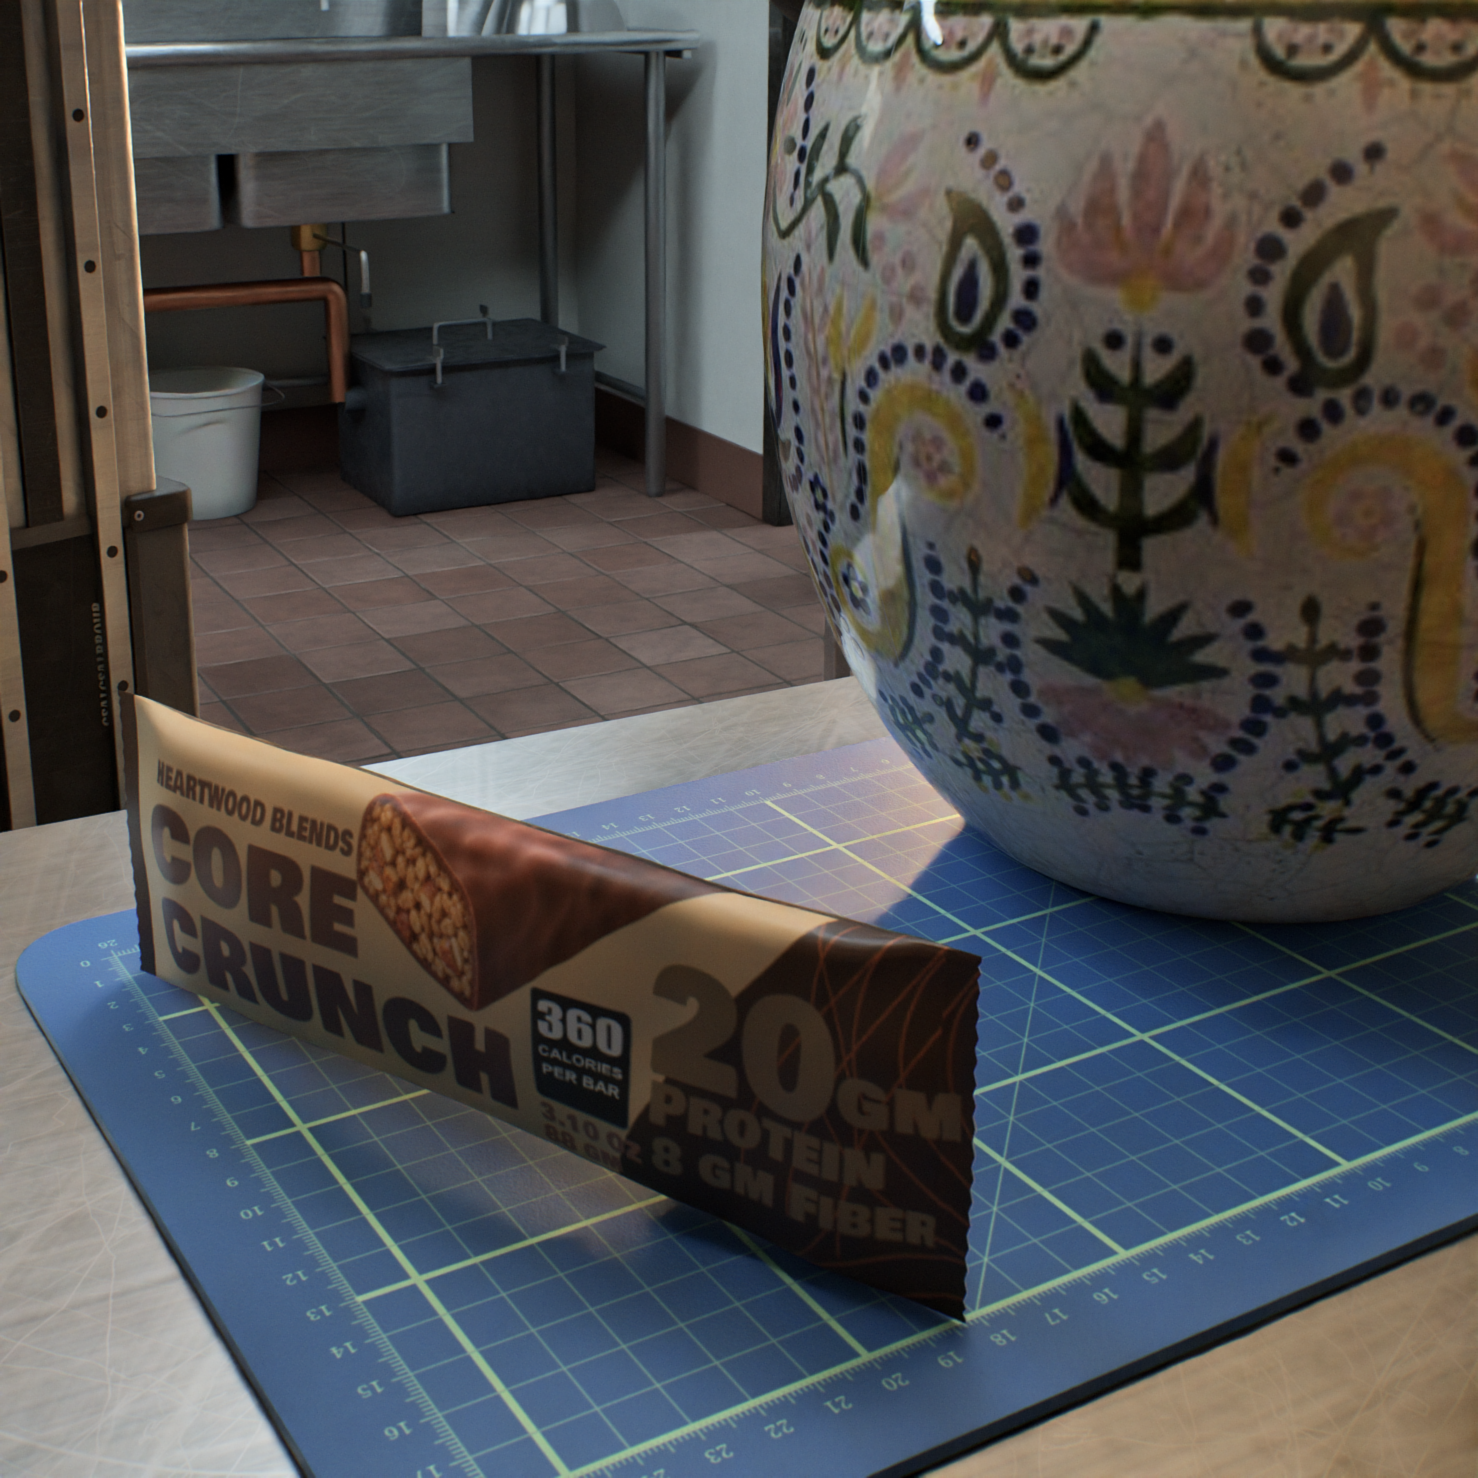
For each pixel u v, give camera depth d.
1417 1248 0.333
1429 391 0.348
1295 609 0.365
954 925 0.439
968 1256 0.328
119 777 0.895
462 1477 0.282
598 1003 0.333
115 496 0.866
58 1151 0.365
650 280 4.088
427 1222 0.338
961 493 0.387
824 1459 0.285
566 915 0.334
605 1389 0.299
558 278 4.650
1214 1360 0.309
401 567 3.749
